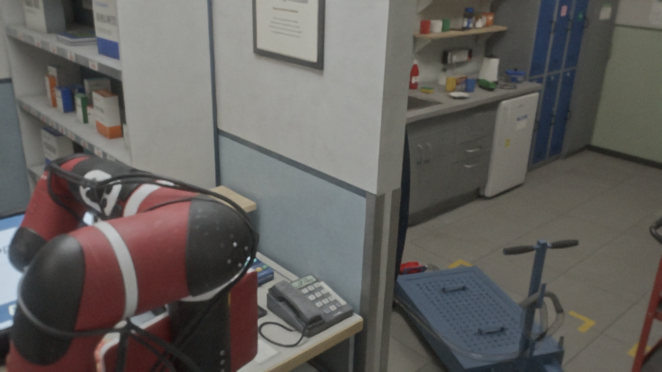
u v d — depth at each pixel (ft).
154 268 1.942
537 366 9.124
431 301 10.361
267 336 5.334
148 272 1.928
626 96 19.283
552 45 17.017
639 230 14.742
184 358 2.127
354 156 5.328
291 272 6.497
